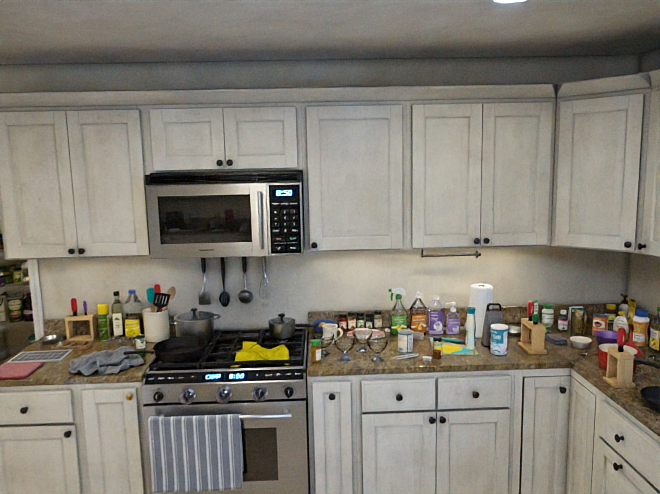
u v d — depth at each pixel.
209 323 2.810
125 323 2.948
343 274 3.053
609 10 2.060
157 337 2.895
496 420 2.504
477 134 2.640
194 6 1.900
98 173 2.606
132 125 2.578
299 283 3.052
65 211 2.625
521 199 2.694
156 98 2.565
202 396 2.431
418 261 3.057
